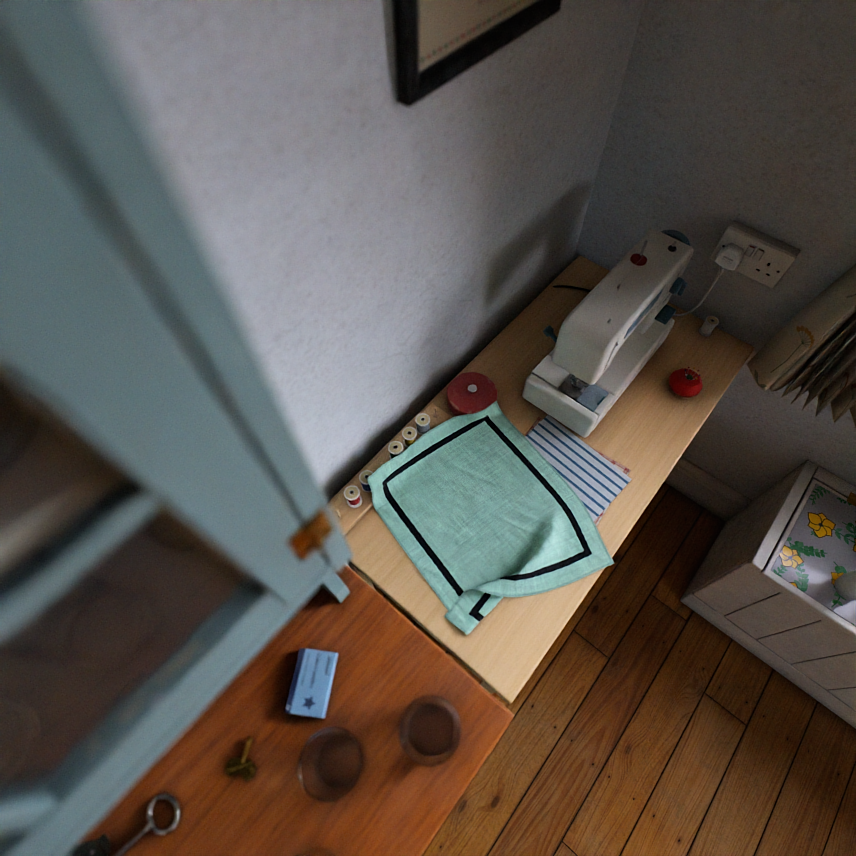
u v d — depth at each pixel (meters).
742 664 1.593
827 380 1.130
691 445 1.704
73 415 0.179
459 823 1.402
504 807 1.418
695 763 1.467
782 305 1.191
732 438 1.565
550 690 1.559
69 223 0.144
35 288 0.147
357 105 0.593
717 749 1.483
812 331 1.070
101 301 0.164
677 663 1.595
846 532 1.326
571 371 1.037
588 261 1.425
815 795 1.432
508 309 1.332
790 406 1.357
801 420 1.364
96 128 0.137
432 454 1.126
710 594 1.542
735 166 1.061
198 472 0.248
